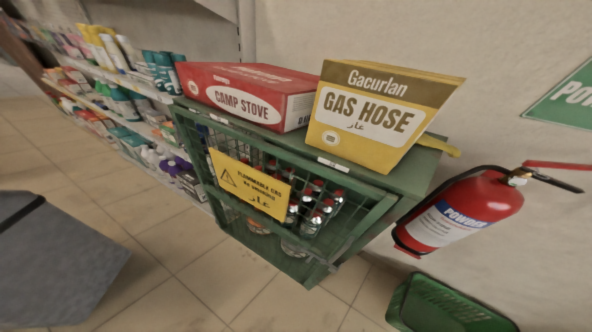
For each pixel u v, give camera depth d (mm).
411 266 958
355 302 956
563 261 559
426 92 217
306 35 551
